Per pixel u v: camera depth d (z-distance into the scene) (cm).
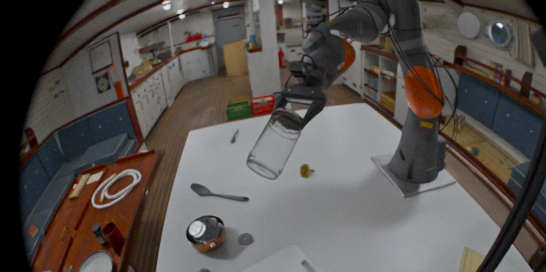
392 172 114.0
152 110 375.7
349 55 71.2
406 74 86.1
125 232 93.8
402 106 303.4
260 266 78.2
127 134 242.2
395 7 72.0
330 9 398.7
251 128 162.7
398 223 91.1
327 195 106.2
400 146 108.6
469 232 83.3
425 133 98.6
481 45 197.0
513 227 21.5
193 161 135.2
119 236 85.5
